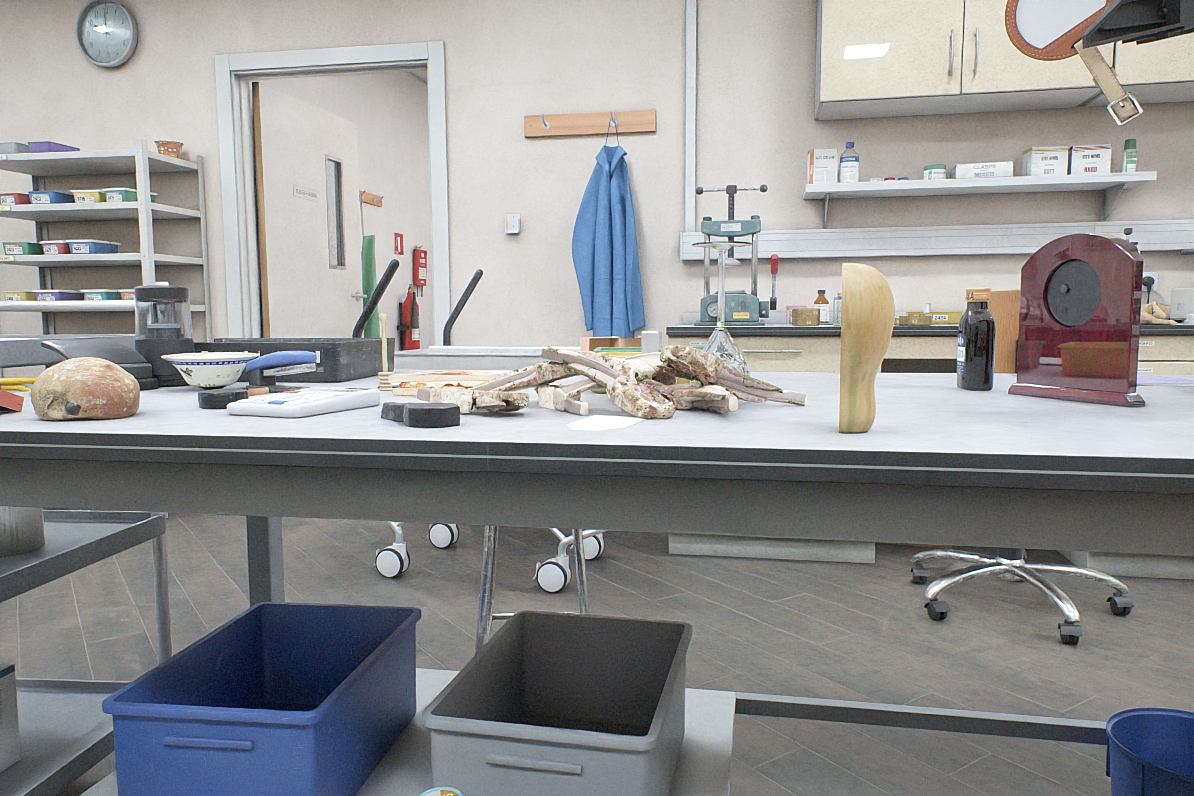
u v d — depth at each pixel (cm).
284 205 434.2
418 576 298.3
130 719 111.4
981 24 310.8
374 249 553.0
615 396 88.6
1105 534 69.5
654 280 373.4
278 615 148.6
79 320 428.1
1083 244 100.9
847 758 175.4
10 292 393.6
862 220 355.2
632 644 139.7
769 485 74.1
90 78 414.4
